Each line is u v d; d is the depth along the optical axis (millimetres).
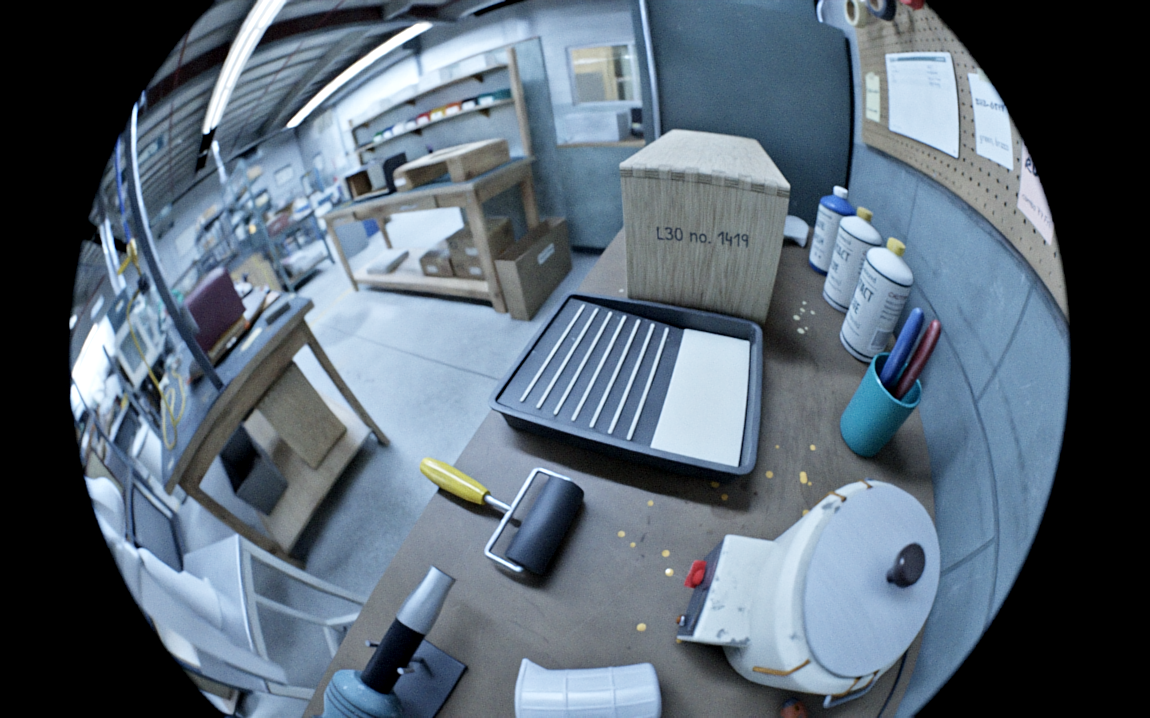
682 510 322
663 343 475
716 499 323
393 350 2091
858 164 590
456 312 2308
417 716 148
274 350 888
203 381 725
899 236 428
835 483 294
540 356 462
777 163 776
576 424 387
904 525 116
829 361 433
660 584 266
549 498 312
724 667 181
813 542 148
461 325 2183
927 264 326
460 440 1512
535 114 1978
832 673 72
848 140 588
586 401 410
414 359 1991
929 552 90
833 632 91
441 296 2511
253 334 881
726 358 443
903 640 54
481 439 423
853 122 545
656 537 304
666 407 399
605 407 404
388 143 2278
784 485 314
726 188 381
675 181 407
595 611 254
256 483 965
